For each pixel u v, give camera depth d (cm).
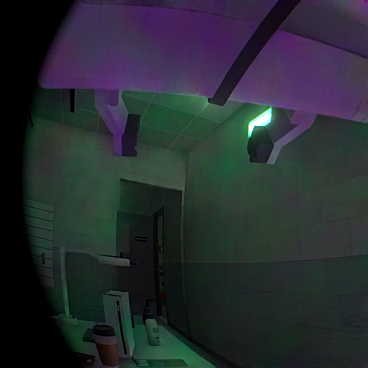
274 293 204.6
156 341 64.7
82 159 254.5
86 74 7.4
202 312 289.7
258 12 9.9
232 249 254.4
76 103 207.6
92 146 269.2
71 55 6.4
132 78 8.9
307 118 16.1
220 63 10.6
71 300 196.9
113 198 284.7
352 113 16.1
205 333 281.1
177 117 289.0
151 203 519.1
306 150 205.5
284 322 192.6
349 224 169.3
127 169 308.9
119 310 50.7
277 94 13.1
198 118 299.4
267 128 17.4
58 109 202.5
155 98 245.2
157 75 9.5
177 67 9.8
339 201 177.3
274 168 227.7
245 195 251.4
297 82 13.1
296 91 13.4
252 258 229.9
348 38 12.6
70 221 226.1
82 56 6.8
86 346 42.6
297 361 177.8
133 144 12.0
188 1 8.2
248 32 10.2
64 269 60.5
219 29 9.5
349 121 182.9
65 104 200.5
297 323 183.8
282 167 220.8
